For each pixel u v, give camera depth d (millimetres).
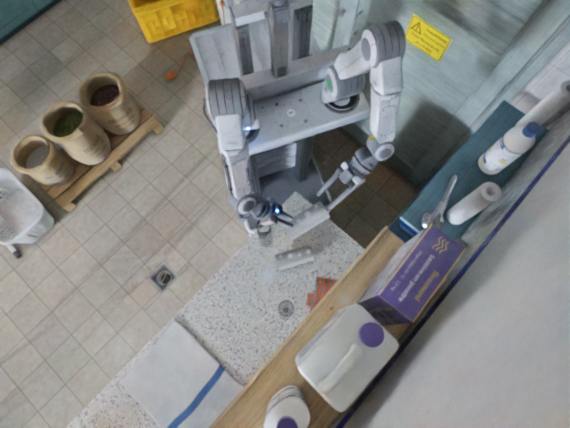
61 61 2981
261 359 1486
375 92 979
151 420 1429
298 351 1020
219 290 1564
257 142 1309
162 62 2968
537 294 567
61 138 2254
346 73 1130
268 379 1001
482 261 922
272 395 990
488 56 1537
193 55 2983
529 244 746
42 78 2938
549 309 509
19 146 2360
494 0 1373
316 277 1573
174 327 1519
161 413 1431
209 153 2738
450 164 1431
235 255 1606
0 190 2578
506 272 737
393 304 789
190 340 1504
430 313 960
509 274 717
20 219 2608
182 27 3013
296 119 1333
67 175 2521
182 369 1475
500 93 1606
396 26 892
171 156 2735
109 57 2987
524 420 391
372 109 1041
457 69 1687
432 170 2360
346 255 1600
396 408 694
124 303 2440
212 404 1439
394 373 851
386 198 2623
